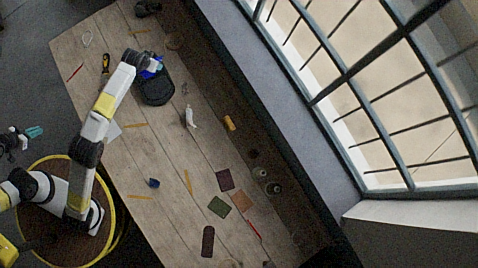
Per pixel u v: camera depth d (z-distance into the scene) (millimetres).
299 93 1309
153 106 1574
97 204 1365
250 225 1527
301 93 1293
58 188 1358
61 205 1345
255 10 1244
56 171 1415
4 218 2103
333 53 956
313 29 966
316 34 967
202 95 1613
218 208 1521
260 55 1321
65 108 2345
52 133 2295
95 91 1551
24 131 1082
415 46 625
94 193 1424
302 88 1289
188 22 1656
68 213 1124
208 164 1557
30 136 1125
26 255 2077
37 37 2414
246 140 1600
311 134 1286
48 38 2425
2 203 1041
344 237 1336
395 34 662
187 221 1495
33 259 2082
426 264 773
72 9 2499
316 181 1254
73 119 2339
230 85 1596
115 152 1511
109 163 1497
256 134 1611
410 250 832
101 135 1000
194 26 1597
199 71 1634
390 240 931
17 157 2216
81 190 1051
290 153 1412
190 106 1547
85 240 1375
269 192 1507
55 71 2385
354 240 1239
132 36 1626
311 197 1473
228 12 1341
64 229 1369
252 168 1578
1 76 2309
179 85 1609
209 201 1525
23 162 2217
